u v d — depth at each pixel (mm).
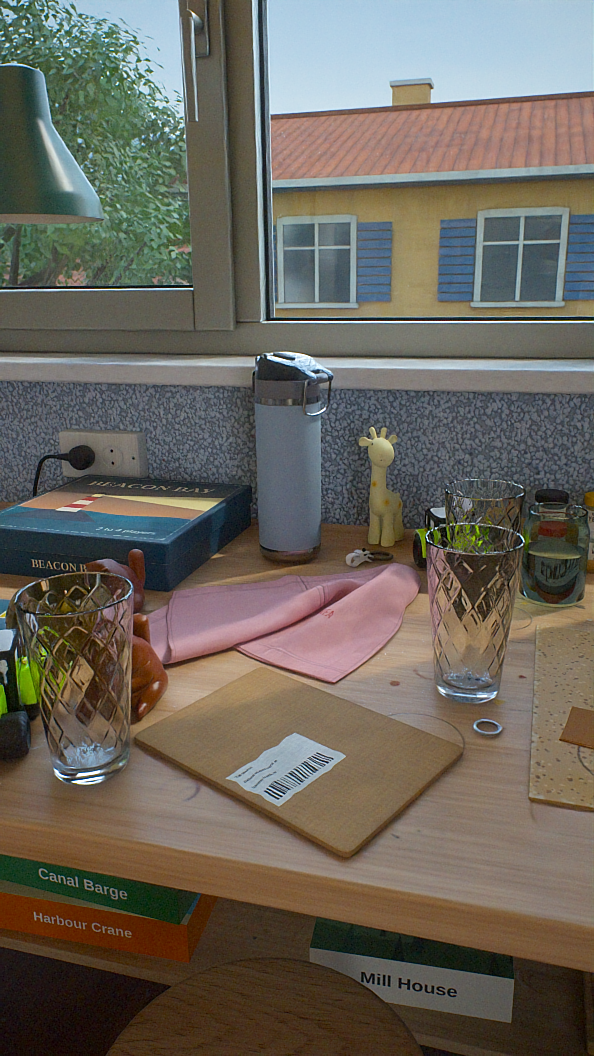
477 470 1102
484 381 1010
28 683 637
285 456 951
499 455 1088
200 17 1074
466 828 519
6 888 1164
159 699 667
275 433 945
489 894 464
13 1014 1249
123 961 1117
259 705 661
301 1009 738
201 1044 707
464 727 634
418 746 601
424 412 1098
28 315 1279
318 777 565
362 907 475
